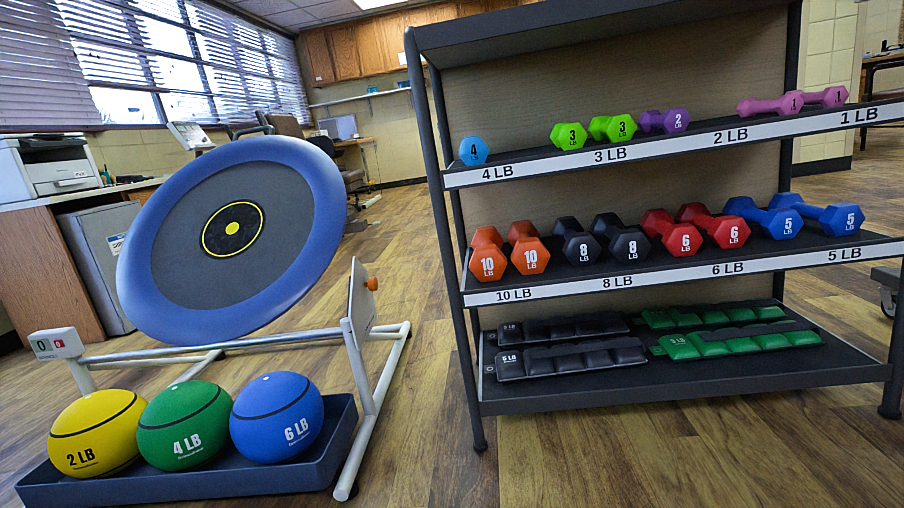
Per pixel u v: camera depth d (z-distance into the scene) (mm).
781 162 1140
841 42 2855
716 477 848
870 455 839
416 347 1574
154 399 996
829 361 940
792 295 1487
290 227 1277
